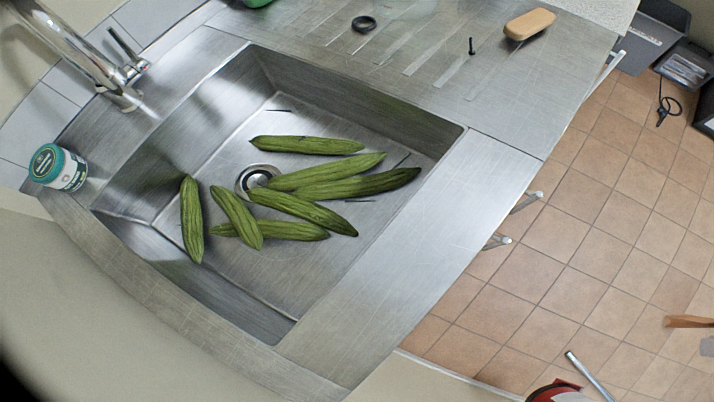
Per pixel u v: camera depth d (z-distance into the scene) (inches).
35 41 12.95
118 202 20.22
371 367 14.92
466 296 48.83
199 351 17.96
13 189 16.61
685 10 46.25
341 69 20.57
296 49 21.28
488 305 48.23
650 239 50.39
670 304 46.28
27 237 15.97
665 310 46.00
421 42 21.16
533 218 52.47
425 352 46.08
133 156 19.40
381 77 20.28
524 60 20.56
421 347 46.35
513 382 43.68
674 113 58.32
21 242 14.88
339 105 24.93
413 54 20.83
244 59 22.42
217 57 21.39
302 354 15.19
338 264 23.21
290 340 15.44
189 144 23.30
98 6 15.07
